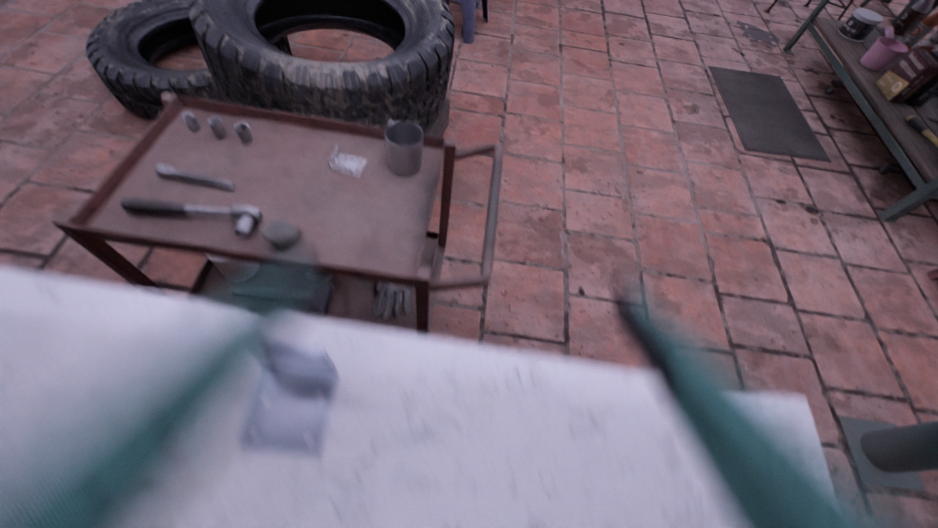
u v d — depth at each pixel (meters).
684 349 0.082
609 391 0.328
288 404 0.297
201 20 1.141
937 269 1.491
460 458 0.291
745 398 0.069
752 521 0.057
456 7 2.277
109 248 0.771
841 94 2.162
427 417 0.304
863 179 1.786
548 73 2.003
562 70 2.034
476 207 1.482
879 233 1.610
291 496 0.268
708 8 2.580
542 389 0.324
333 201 0.798
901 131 1.665
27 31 1.790
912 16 2.034
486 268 0.687
